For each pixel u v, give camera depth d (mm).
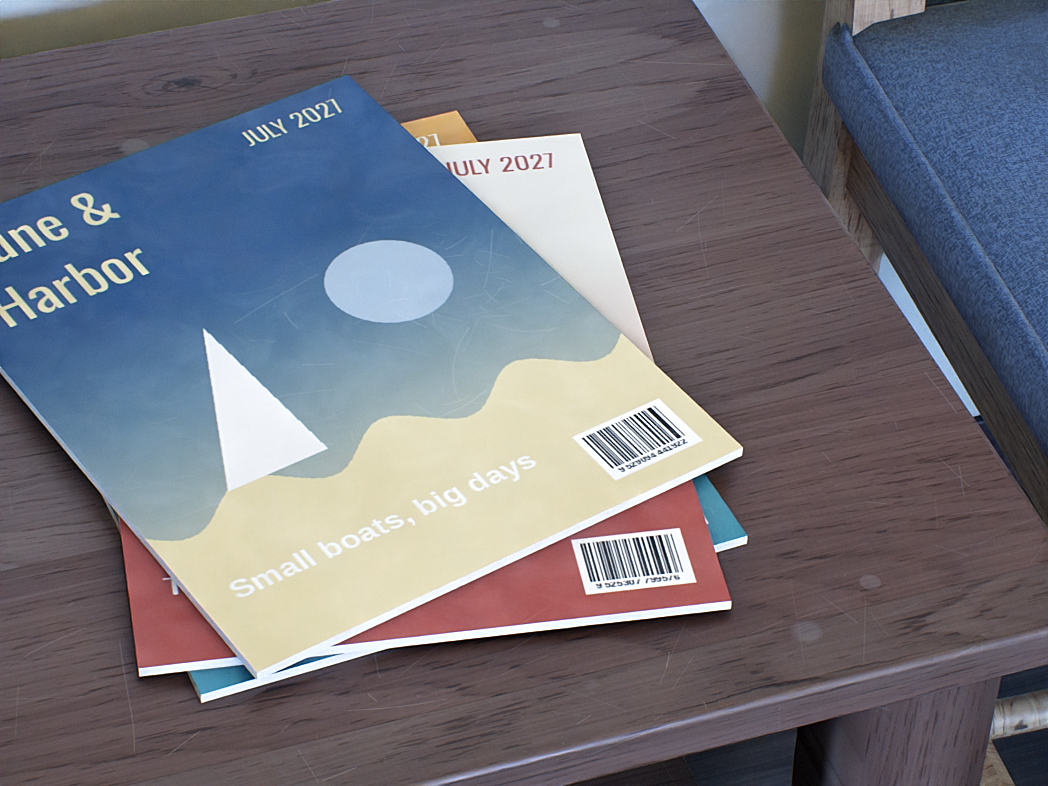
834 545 1119
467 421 1144
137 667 1064
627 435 1141
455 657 1073
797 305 1217
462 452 1131
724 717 1061
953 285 1297
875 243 1500
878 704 1086
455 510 1109
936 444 1161
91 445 1128
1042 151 1315
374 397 1152
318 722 1049
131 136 1282
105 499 1122
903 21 1397
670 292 1220
